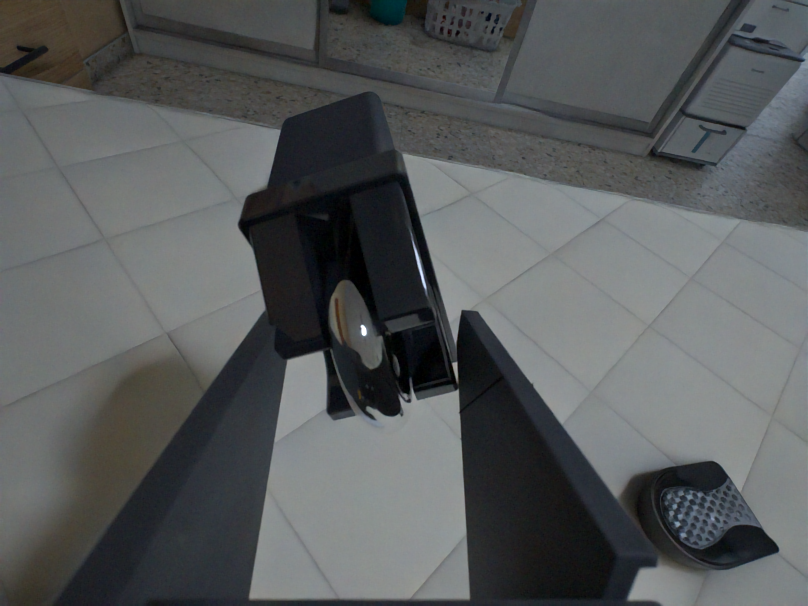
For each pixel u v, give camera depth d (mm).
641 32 1649
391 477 258
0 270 303
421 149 1666
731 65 1667
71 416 248
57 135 414
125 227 352
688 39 1660
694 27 1628
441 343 109
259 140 474
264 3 1637
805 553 275
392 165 85
